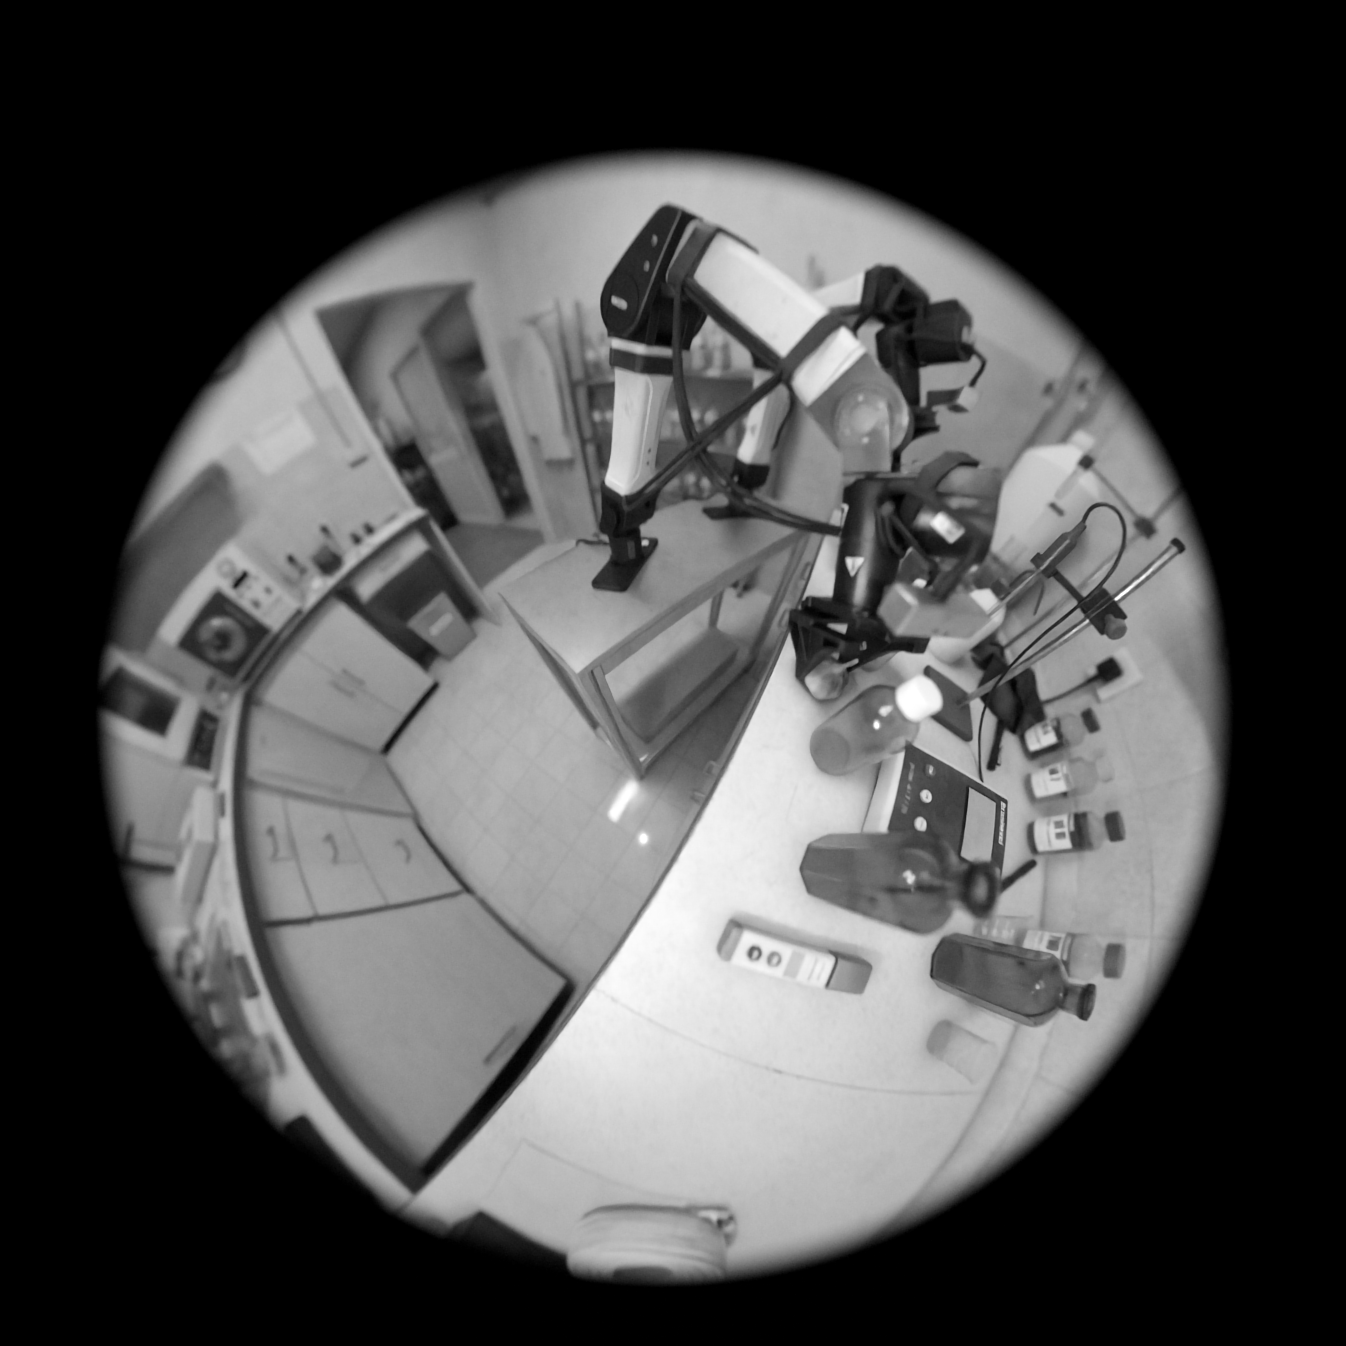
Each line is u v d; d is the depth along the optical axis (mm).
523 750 1165
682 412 135
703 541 489
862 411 81
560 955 772
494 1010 393
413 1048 177
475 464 1741
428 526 857
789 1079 105
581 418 1086
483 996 414
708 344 552
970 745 246
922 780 192
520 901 862
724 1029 137
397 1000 245
